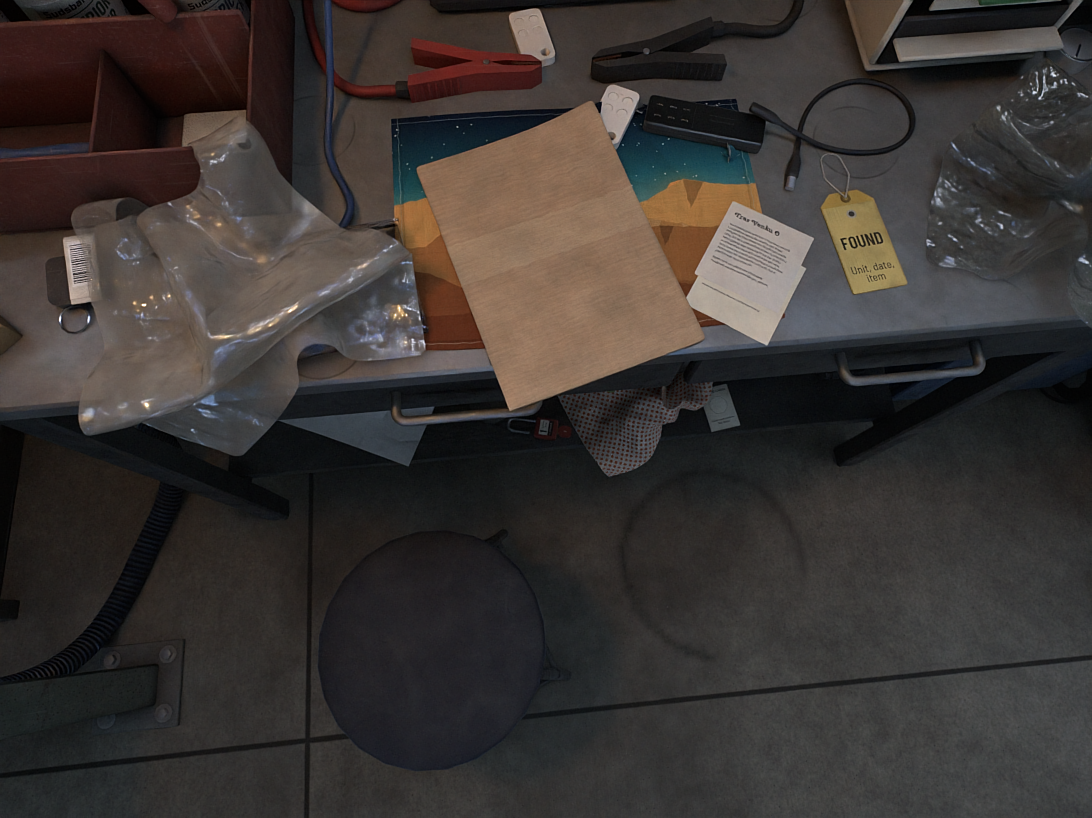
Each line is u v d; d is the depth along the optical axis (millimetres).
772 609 1460
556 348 662
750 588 1472
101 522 1499
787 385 1362
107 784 1344
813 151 743
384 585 1002
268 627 1436
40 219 679
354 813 1333
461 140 740
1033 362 929
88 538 1488
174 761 1357
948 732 1390
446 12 796
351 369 658
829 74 775
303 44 779
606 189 717
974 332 695
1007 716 1401
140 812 1329
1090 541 1513
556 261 691
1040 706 1408
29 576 1462
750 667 1423
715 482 1543
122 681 1275
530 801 1343
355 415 1330
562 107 757
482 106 756
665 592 1468
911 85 771
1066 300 691
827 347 694
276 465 1299
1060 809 1351
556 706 1396
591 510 1520
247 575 1468
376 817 1331
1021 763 1375
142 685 1337
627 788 1352
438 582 1004
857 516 1523
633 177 728
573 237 700
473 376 674
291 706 1390
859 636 1445
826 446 1572
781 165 737
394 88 741
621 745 1375
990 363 1013
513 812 1336
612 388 817
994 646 1443
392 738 940
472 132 743
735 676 1418
